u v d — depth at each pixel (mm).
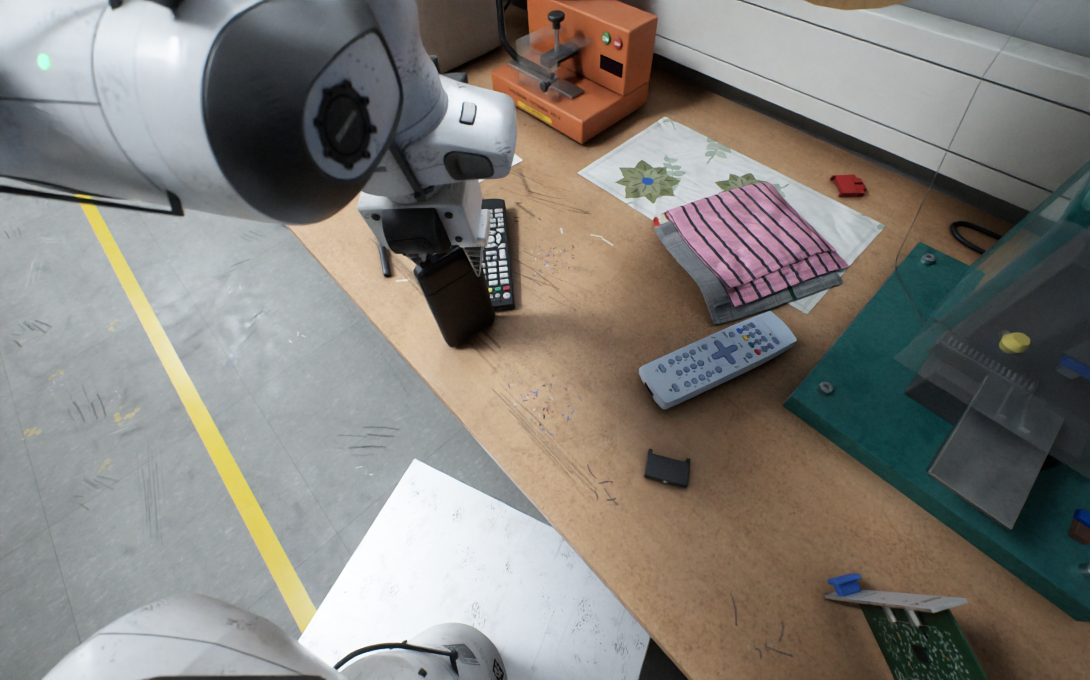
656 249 622
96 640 207
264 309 1672
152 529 1254
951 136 585
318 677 215
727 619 384
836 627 378
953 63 541
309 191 190
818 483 443
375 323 570
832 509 429
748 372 512
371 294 596
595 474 455
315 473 1324
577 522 431
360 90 195
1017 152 547
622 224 651
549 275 603
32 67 164
